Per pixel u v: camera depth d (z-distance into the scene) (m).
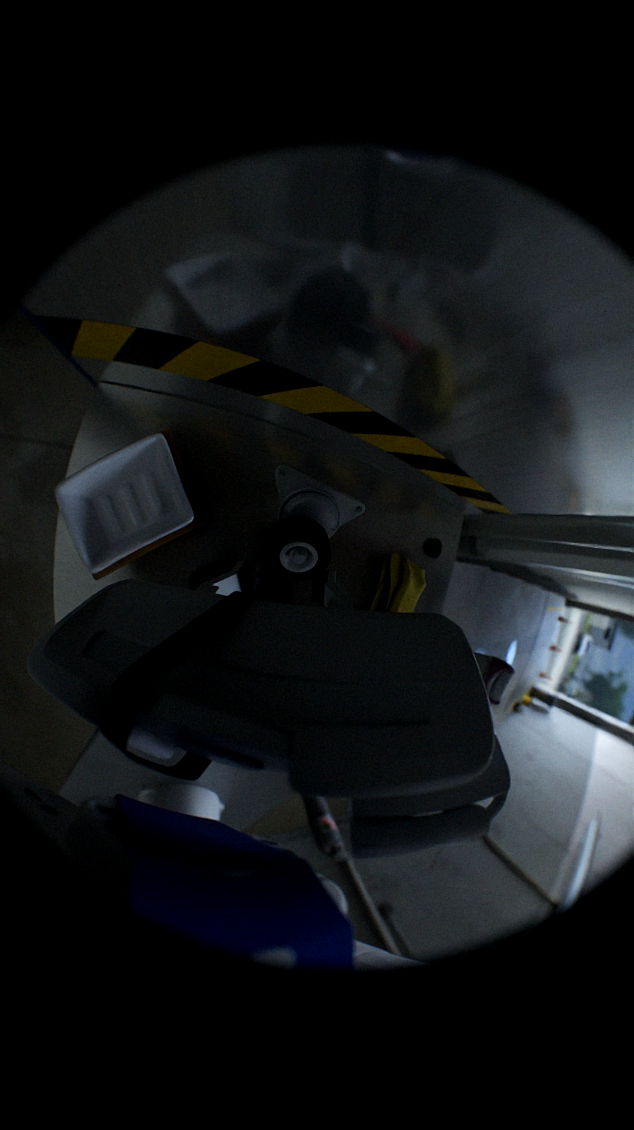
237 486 0.205
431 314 0.064
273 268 0.050
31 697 0.482
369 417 0.168
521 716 4.179
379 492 0.280
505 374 0.081
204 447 0.183
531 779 2.170
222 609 0.082
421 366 0.099
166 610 0.079
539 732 3.442
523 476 0.176
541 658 4.687
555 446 0.115
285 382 0.138
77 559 0.136
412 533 0.314
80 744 0.619
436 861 1.145
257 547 0.223
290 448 0.222
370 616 0.093
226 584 0.121
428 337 0.078
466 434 0.151
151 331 0.077
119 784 0.177
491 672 0.208
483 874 0.869
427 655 0.076
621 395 0.050
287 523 0.180
